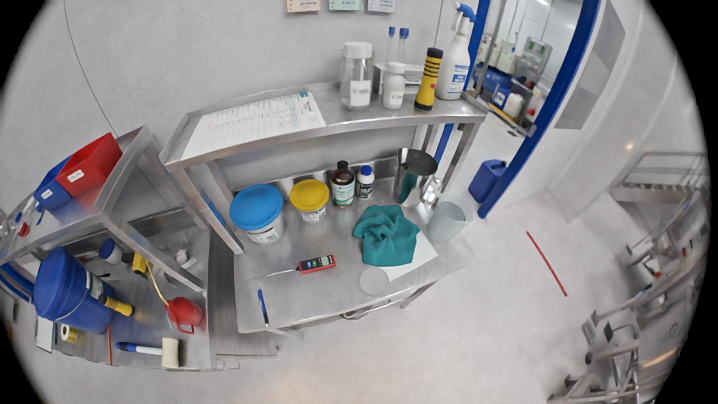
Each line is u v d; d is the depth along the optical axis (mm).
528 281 1407
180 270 450
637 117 687
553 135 1100
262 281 583
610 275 1281
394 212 756
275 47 423
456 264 625
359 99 394
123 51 255
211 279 596
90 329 318
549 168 1539
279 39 410
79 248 513
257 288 568
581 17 428
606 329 924
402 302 1378
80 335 318
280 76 487
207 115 440
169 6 242
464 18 343
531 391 825
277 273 590
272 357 924
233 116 423
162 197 629
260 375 1024
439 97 505
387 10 399
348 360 1127
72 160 230
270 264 620
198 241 654
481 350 1108
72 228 201
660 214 1239
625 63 580
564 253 1548
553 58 2285
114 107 336
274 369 1061
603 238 1624
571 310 1160
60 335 264
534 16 2182
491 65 3299
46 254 405
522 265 1510
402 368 1085
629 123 800
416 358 1123
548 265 1482
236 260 621
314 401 946
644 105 563
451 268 617
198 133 384
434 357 1117
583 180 1507
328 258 617
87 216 209
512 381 916
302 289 575
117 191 267
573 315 1126
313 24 403
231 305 701
